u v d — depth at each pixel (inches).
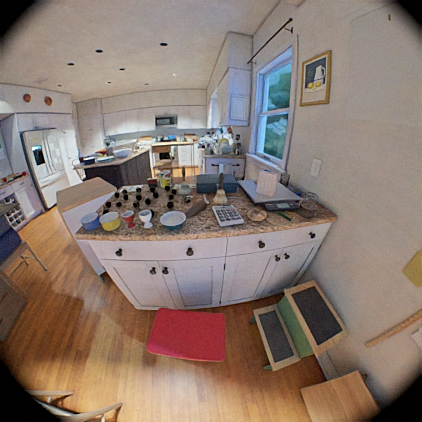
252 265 29.05
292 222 23.79
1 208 21.47
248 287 33.86
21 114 44.58
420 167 8.93
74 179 118.12
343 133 22.19
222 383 19.57
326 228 27.75
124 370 18.94
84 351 19.42
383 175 15.20
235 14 34.15
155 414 11.14
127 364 20.58
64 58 38.03
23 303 20.64
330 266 26.72
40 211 75.20
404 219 11.74
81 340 21.75
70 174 111.67
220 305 36.48
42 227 61.37
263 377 20.22
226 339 30.36
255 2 26.04
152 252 22.73
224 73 65.52
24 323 16.08
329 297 25.21
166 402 14.24
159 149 121.24
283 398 14.54
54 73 46.19
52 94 67.49
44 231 58.63
